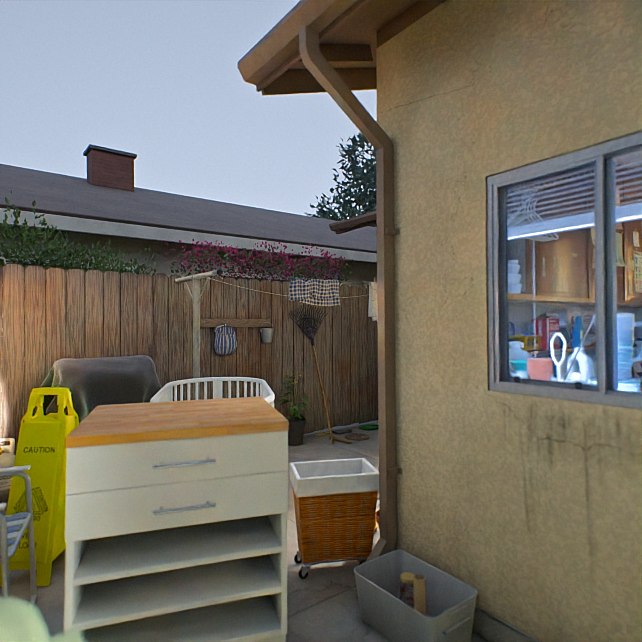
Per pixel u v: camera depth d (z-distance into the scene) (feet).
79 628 5.379
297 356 17.958
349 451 15.823
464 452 6.778
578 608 5.567
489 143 6.483
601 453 5.353
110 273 13.996
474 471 6.648
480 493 6.573
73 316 13.397
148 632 6.004
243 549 5.970
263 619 6.212
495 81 6.424
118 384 11.892
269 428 5.895
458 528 6.864
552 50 5.824
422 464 7.392
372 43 8.780
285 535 6.058
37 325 12.881
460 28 6.883
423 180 7.397
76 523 5.305
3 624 2.220
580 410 5.526
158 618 6.276
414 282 7.531
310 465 8.735
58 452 8.358
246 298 16.683
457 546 6.879
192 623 6.157
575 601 5.592
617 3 5.278
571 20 5.655
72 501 5.297
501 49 6.362
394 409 7.817
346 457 15.119
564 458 5.671
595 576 5.418
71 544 5.364
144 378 12.271
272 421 5.932
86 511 5.335
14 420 12.552
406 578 6.954
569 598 5.645
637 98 5.104
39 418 8.502
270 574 6.310
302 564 8.469
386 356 7.726
